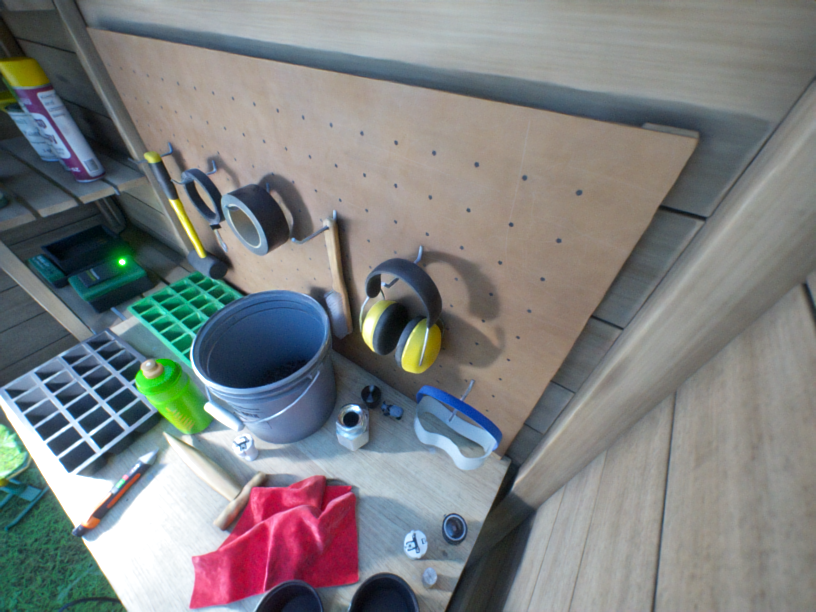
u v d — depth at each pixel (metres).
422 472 0.648
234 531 0.568
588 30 0.247
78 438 0.663
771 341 0.217
